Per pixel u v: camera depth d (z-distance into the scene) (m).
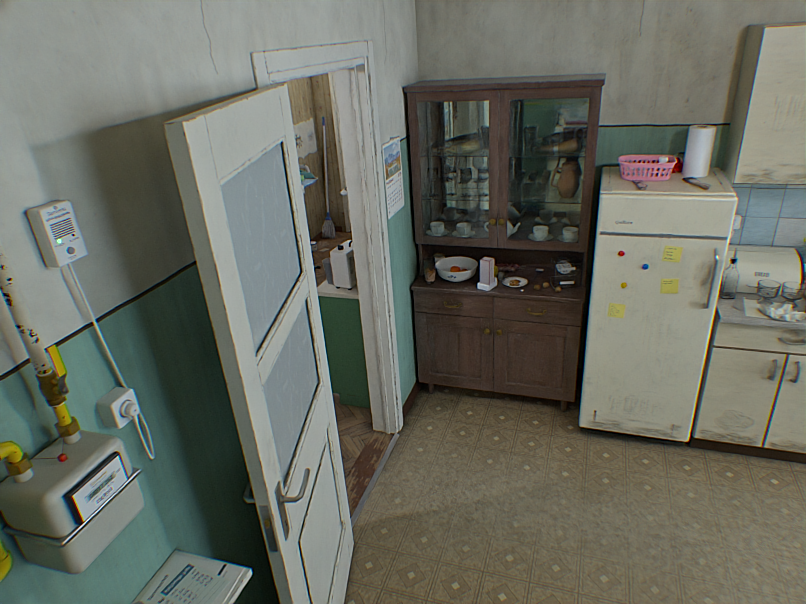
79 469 1.058
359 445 3.286
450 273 3.239
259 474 1.426
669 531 2.611
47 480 1.032
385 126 2.753
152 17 1.304
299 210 1.854
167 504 1.495
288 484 1.644
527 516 2.740
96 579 1.290
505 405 3.543
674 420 2.959
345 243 3.339
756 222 2.960
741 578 2.376
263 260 1.530
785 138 2.503
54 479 1.034
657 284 2.671
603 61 2.858
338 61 2.195
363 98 2.524
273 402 1.577
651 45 2.765
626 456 3.069
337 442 2.345
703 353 2.751
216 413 1.662
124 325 1.303
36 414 1.111
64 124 1.115
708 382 2.851
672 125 2.890
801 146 2.498
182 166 1.082
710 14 2.640
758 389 2.788
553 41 2.887
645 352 2.841
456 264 3.455
